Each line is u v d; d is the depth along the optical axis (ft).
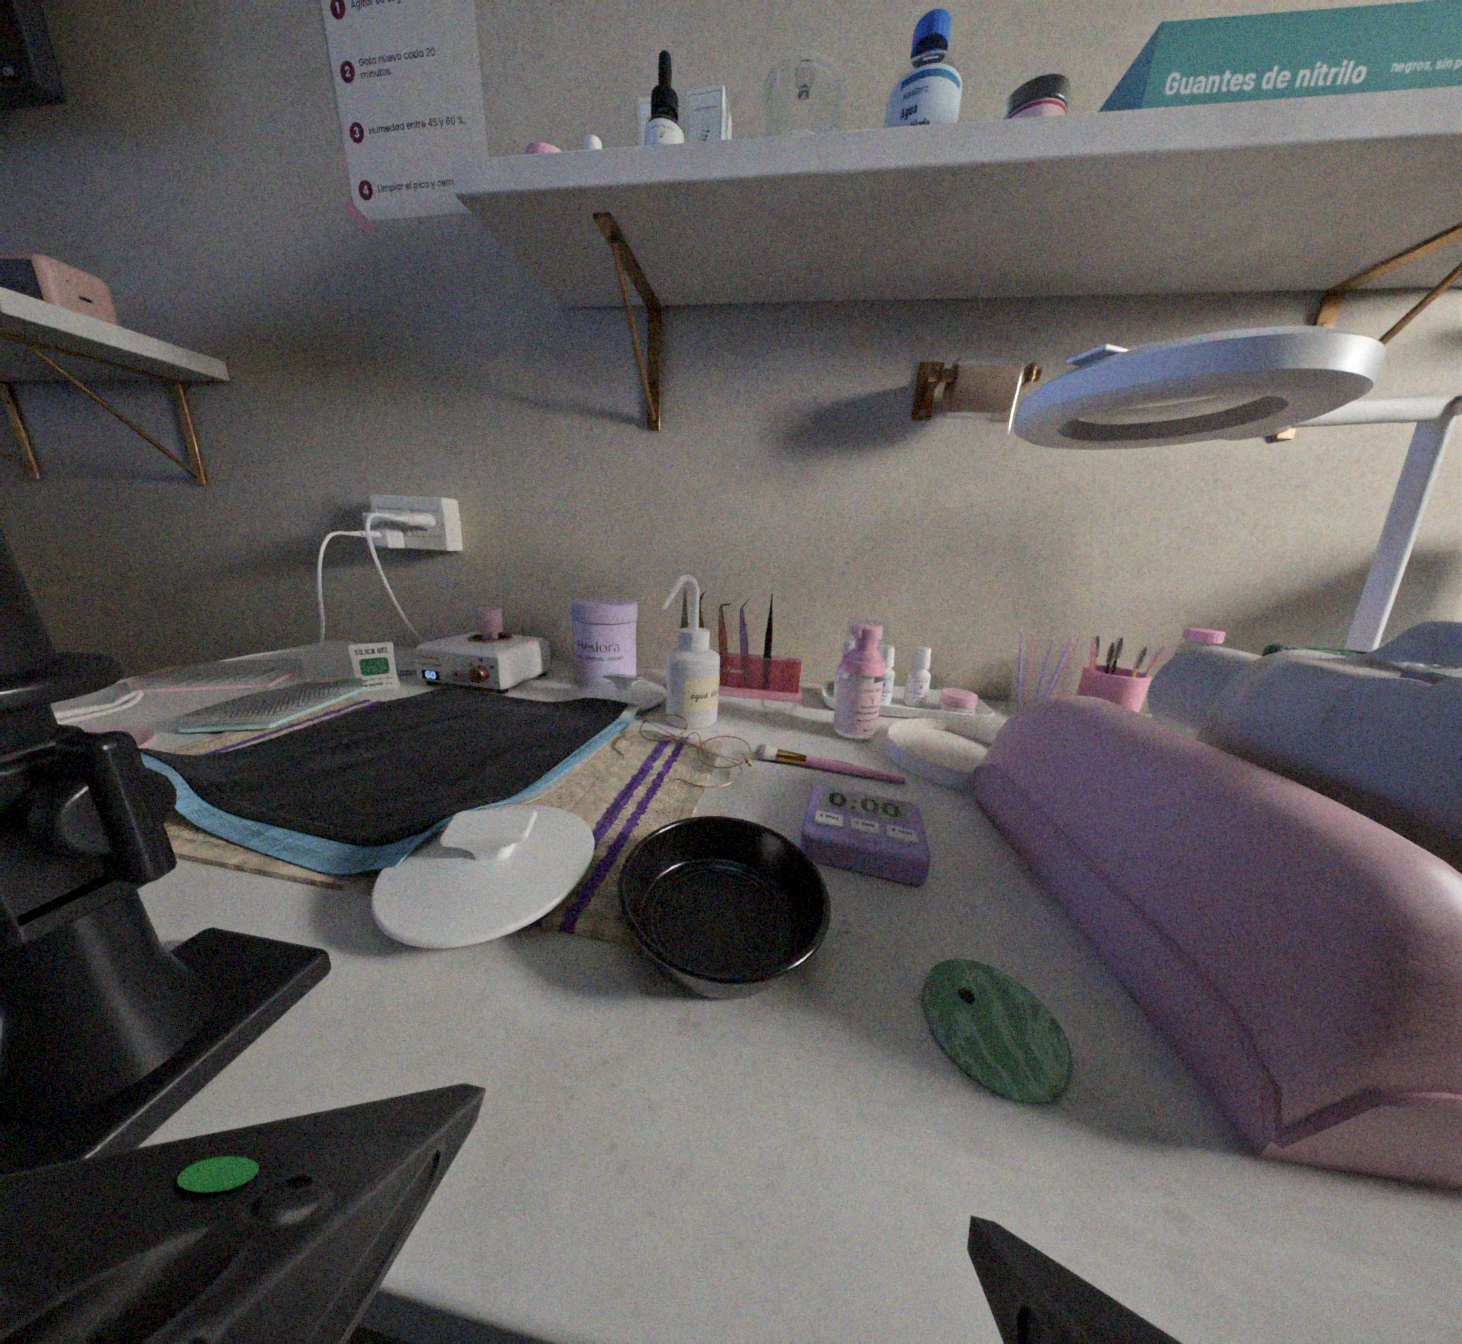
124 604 2.503
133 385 2.141
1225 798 0.546
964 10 1.379
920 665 1.670
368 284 1.857
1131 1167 0.437
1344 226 1.155
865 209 1.181
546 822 0.824
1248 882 0.483
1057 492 1.677
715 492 1.864
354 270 1.851
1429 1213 0.415
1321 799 0.509
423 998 0.561
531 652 1.767
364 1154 0.174
